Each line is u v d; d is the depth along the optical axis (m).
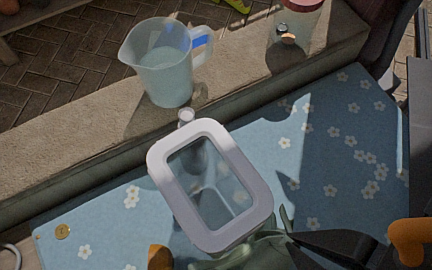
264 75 0.569
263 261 0.348
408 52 1.759
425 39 0.674
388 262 0.135
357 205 0.554
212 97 0.553
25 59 1.759
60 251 0.527
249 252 0.514
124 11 1.895
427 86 0.619
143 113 0.539
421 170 0.550
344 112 0.627
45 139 0.523
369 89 0.647
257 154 0.593
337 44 0.600
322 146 0.598
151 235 0.536
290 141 0.603
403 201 0.555
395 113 0.625
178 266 0.516
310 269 0.240
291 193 0.563
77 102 0.551
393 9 0.606
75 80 1.703
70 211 0.554
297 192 0.563
